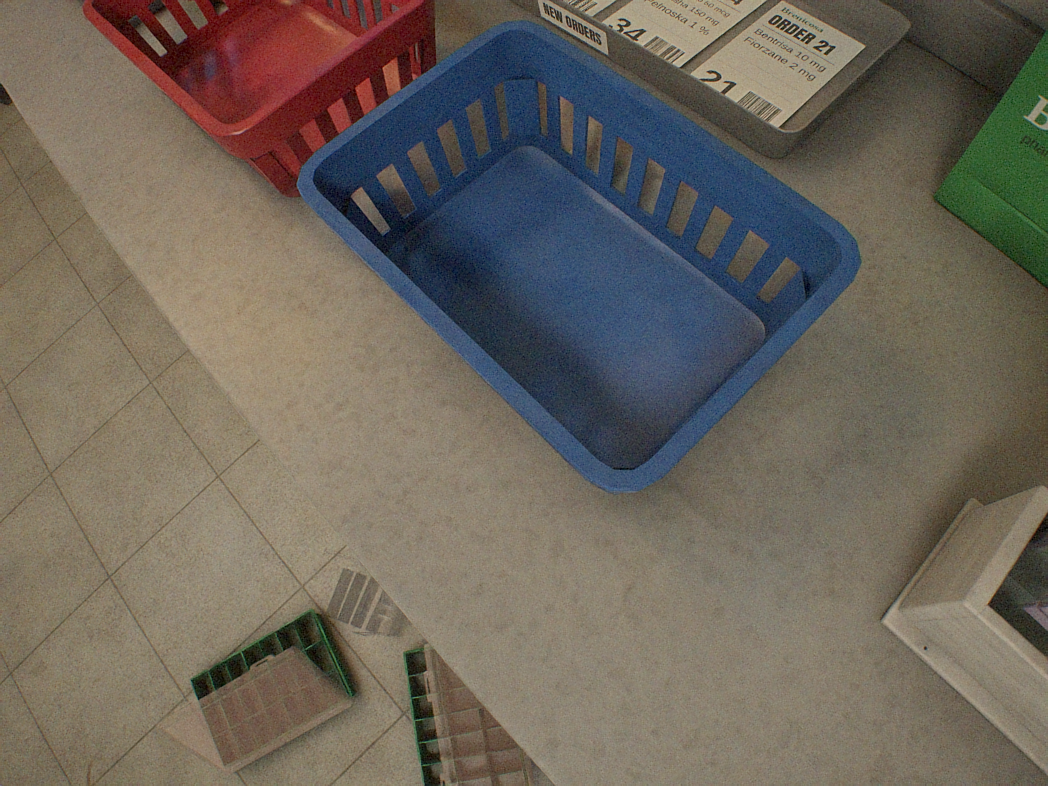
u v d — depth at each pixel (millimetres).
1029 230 353
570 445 264
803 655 306
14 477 1389
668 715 301
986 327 363
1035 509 256
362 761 1116
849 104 435
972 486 329
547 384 369
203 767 1126
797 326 276
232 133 350
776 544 328
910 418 346
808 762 287
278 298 411
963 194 376
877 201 402
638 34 470
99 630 1239
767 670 305
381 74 408
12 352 1525
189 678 1192
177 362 1466
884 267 384
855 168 414
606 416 359
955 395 349
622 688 308
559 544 337
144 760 1136
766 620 314
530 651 318
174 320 411
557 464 353
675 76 422
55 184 1742
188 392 1433
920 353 360
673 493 342
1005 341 359
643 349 372
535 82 389
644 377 366
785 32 461
